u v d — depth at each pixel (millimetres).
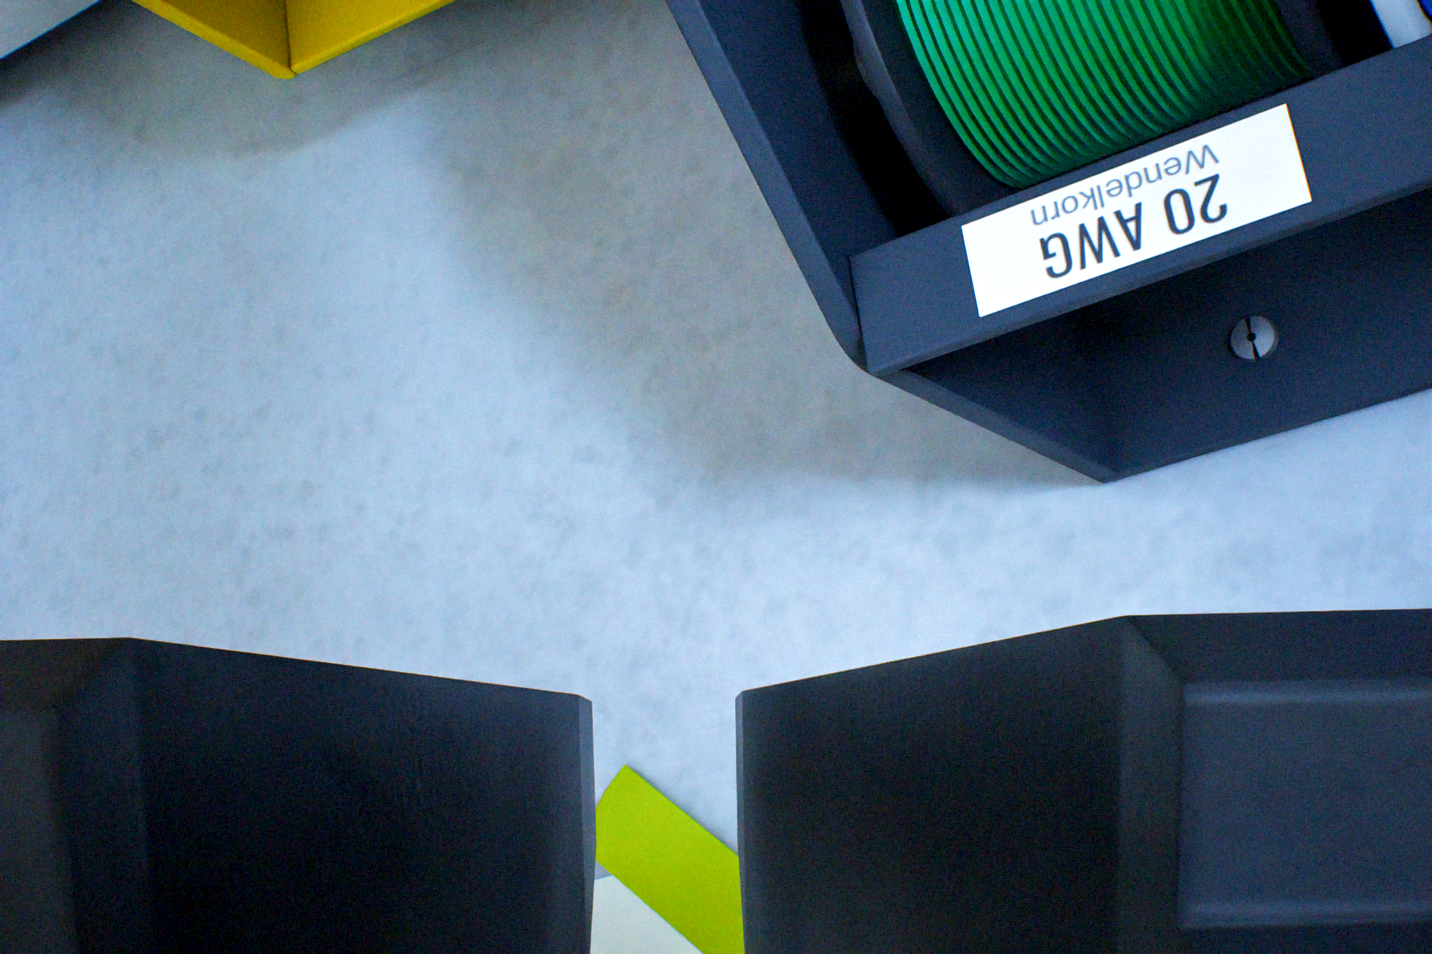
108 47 479
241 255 436
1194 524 300
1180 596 299
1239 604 293
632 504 361
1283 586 290
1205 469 300
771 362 350
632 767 349
